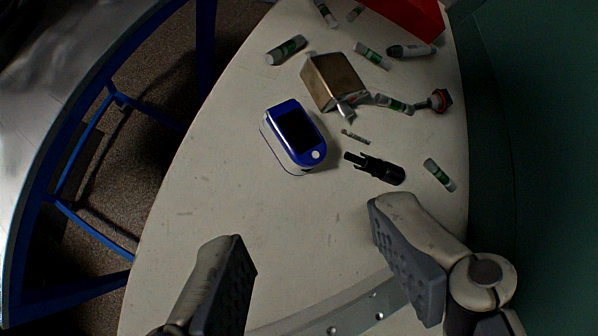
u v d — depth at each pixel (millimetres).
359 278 200
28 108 113
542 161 189
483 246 230
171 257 151
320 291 184
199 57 459
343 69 225
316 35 269
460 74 385
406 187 248
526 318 139
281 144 182
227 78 210
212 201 176
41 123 121
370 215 66
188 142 181
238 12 1412
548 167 180
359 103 258
